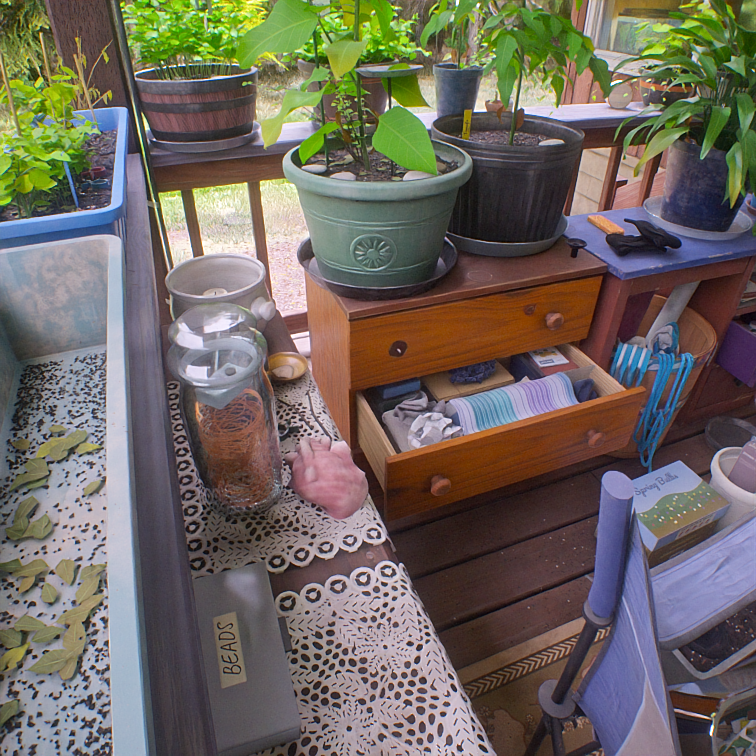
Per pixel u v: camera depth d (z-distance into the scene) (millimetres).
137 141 1548
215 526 647
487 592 1336
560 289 1309
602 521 506
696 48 1433
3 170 706
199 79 1587
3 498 527
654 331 1704
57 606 437
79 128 973
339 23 1541
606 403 1244
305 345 2203
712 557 793
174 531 508
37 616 428
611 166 2266
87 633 419
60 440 588
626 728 623
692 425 1833
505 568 1391
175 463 607
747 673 649
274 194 6335
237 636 508
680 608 724
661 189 2884
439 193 1029
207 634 509
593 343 1481
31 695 379
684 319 1689
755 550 791
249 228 5438
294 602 572
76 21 1336
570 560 1409
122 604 288
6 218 786
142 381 692
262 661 490
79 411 633
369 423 1237
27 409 636
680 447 1748
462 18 1240
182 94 1452
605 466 1682
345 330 1183
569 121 1977
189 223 1773
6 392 643
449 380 1434
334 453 675
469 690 1141
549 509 1545
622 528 491
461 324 1256
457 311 1232
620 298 1355
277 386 868
